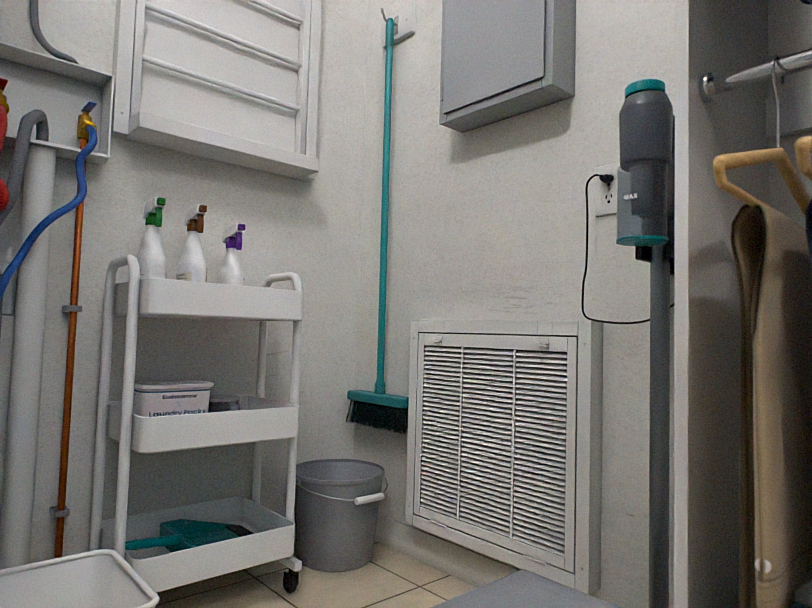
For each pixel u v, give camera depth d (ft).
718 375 2.799
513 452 4.457
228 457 5.297
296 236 5.835
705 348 2.699
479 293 5.034
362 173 6.424
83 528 4.489
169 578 3.851
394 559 5.363
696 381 2.620
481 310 5.005
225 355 5.300
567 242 4.400
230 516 5.167
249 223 5.491
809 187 3.246
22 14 4.294
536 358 4.373
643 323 3.917
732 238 2.341
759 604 2.080
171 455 4.953
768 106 3.373
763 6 3.398
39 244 4.128
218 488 5.227
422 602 4.517
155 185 4.913
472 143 5.205
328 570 5.032
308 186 5.945
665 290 3.475
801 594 3.160
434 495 5.071
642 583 3.817
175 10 5.036
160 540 4.258
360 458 6.153
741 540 2.289
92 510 4.246
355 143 6.368
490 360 4.710
